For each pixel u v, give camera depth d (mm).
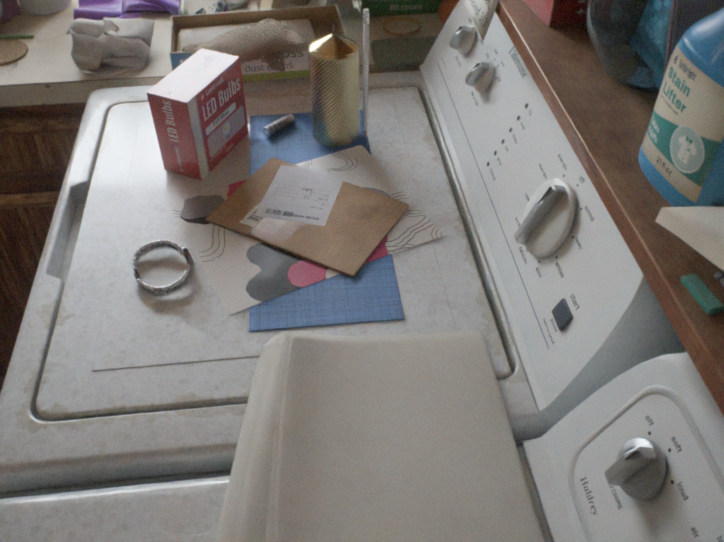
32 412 704
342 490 616
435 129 1060
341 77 934
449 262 845
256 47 1069
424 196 933
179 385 717
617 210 572
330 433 653
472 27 1005
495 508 607
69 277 825
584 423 614
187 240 869
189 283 817
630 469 531
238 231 873
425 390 692
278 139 1020
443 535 589
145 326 771
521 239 755
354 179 953
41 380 722
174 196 930
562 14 777
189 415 693
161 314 783
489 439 656
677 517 508
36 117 1204
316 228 876
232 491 605
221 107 946
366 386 693
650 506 531
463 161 958
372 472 628
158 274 828
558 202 721
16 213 1316
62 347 751
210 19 1187
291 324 771
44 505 626
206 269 833
